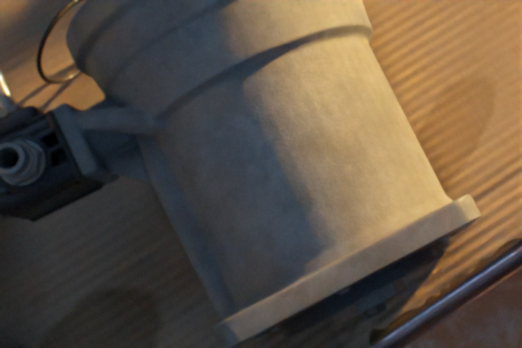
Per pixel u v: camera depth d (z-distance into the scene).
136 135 0.614
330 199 0.568
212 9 0.574
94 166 0.595
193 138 0.585
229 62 0.573
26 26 0.747
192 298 0.695
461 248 0.709
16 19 0.749
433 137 0.730
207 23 0.574
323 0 0.605
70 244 0.703
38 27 0.747
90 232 0.706
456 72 0.745
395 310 0.695
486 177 0.723
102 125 0.597
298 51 0.590
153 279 0.698
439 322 0.708
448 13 0.757
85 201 0.712
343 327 0.692
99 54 0.598
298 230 0.565
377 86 0.619
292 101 0.579
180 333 0.688
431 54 0.748
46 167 0.593
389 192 0.582
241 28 0.576
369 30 0.647
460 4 0.760
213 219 0.587
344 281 0.552
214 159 0.579
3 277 0.696
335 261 0.557
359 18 0.630
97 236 0.705
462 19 0.756
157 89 0.584
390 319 0.694
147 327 0.689
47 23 0.748
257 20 0.579
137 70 0.587
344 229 0.565
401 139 0.610
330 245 0.563
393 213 0.578
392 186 0.585
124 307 0.692
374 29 0.753
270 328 0.577
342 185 0.572
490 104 0.738
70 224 0.707
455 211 0.564
